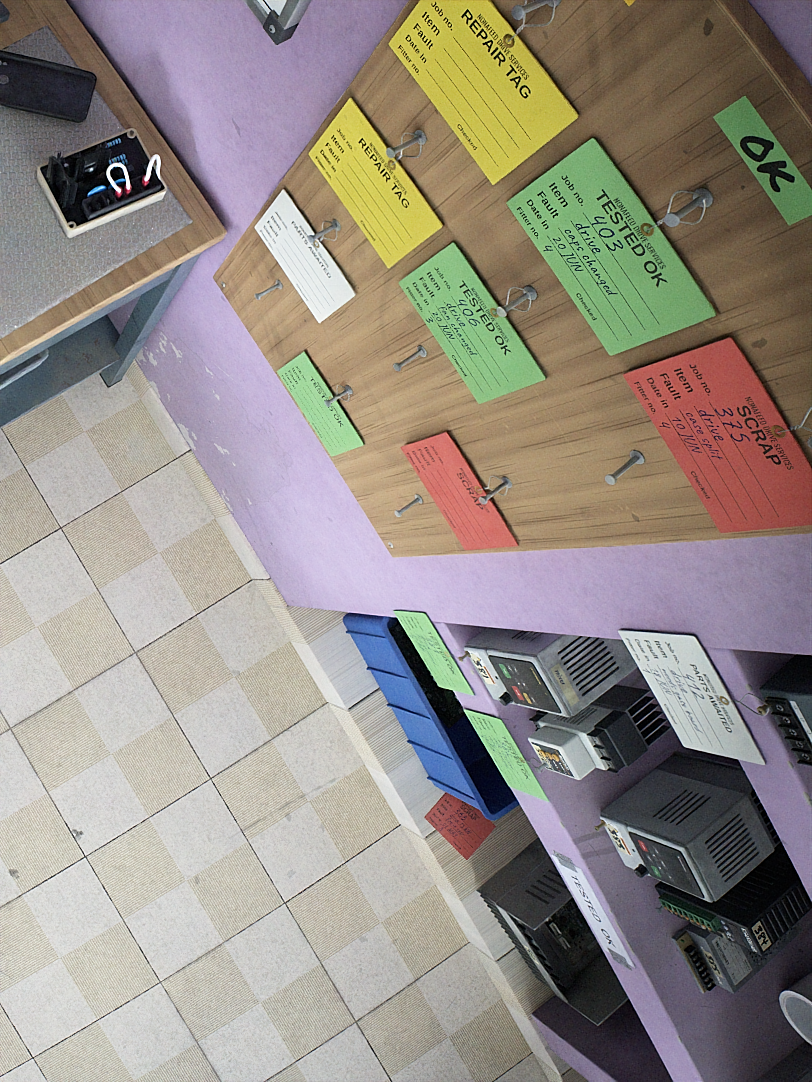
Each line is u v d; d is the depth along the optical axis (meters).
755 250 0.396
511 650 0.910
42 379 1.548
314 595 1.418
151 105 1.013
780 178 0.364
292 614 1.588
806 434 0.416
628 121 0.430
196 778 1.629
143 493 1.729
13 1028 1.542
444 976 1.555
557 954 1.401
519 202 0.530
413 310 0.716
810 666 0.544
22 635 1.679
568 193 0.489
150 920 1.580
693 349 0.460
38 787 1.626
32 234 0.981
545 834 1.028
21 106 1.005
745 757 0.599
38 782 1.628
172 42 0.884
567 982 1.357
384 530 0.995
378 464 0.924
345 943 1.569
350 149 0.669
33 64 1.016
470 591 0.912
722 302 0.431
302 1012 1.545
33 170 0.996
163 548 1.710
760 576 0.515
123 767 1.633
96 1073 1.526
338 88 0.679
